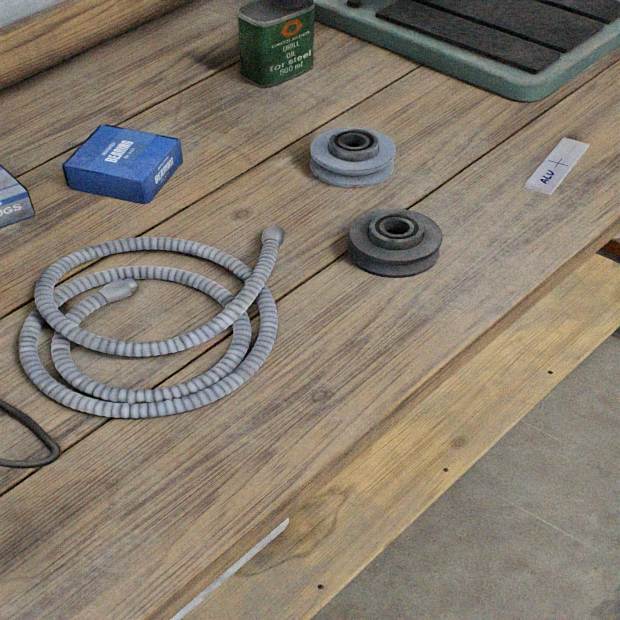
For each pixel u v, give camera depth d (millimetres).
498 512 1803
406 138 1190
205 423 893
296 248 1055
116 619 763
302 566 1495
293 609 1447
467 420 1688
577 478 1856
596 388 2006
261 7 1201
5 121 1204
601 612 1672
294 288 1016
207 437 883
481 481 1849
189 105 1231
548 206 1106
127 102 1235
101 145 1113
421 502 1575
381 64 1299
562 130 1204
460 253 1052
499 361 1781
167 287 1013
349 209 1100
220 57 1307
